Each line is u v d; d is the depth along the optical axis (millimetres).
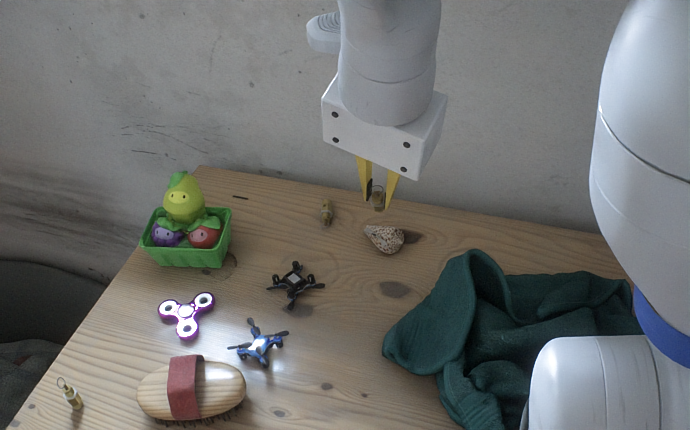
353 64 522
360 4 441
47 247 1561
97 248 1477
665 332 325
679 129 234
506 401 727
